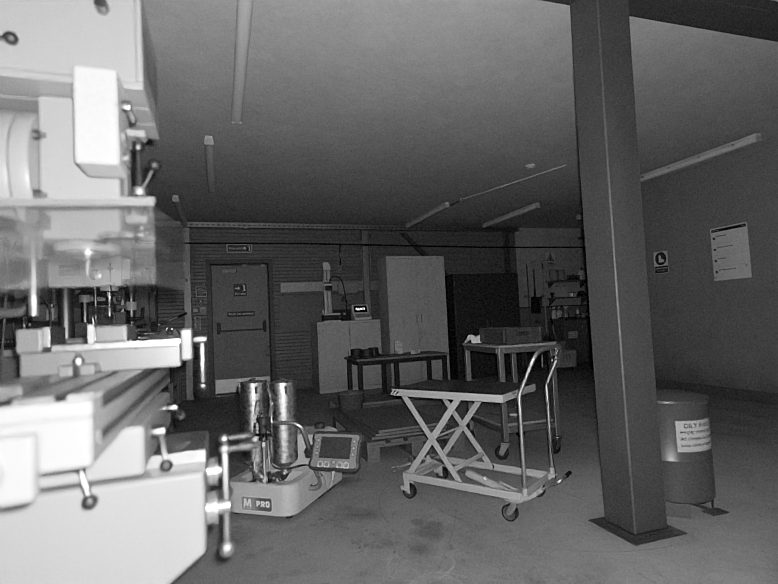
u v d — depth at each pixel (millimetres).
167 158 4710
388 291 7885
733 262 5489
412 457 3775
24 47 1002
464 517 2615
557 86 3593
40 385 789
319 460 2619
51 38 1018
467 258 9120
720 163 5603
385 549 2297
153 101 1241
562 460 3528
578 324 9214
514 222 8887
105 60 1046
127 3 1067
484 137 4546
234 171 5193
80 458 655
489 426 3790
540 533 2389
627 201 2401
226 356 7817
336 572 2111
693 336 5974
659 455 2363
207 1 2480
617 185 2388
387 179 5755
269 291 7918
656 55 3230
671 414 2513
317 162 5025
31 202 791
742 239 5390
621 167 2403
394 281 7928
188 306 7458
